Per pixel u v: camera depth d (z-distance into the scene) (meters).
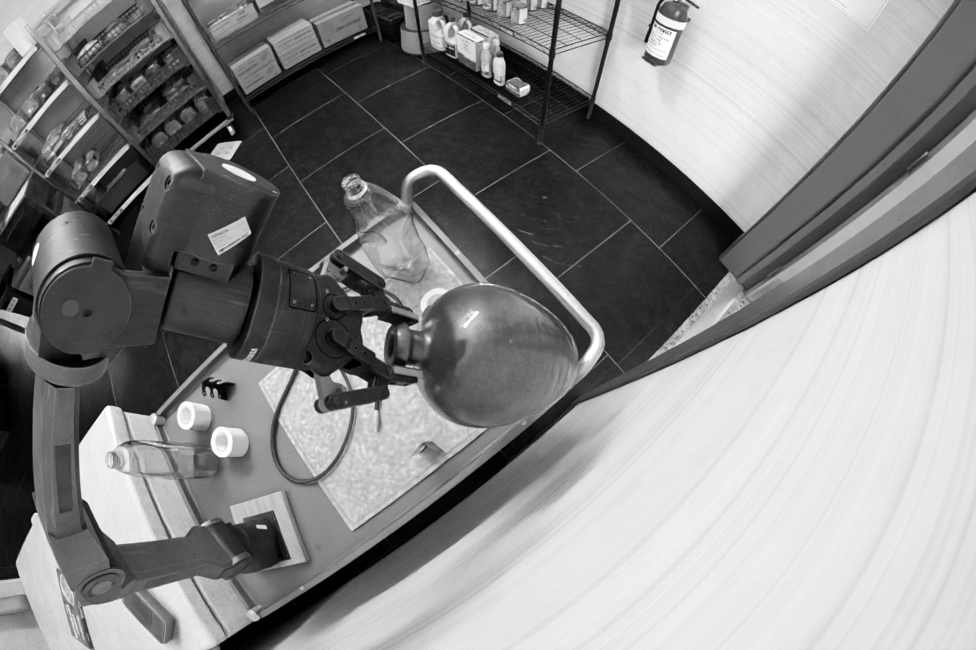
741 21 0.808
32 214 0.933
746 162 1.264
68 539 0.107
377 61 2.091
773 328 0.297
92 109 1.145
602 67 1.494
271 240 1.631
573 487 0.412
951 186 0.092
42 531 0.399
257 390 0.592
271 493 0.536
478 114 1.867
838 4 0.457
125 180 1.538
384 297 0.309
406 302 0.636
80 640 0.297
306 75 2.091
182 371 1.425
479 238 1.609
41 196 1.000
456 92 1.938
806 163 1.001
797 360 0.206
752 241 1.331
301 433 0.566
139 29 1.031
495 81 1.725
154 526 0.480
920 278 0.111
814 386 0.162
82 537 0.120
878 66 0.490
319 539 0.516
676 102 1.356
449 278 0.649
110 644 0.335
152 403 1.370
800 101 0.851
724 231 1.639
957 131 0.299
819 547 0.079
